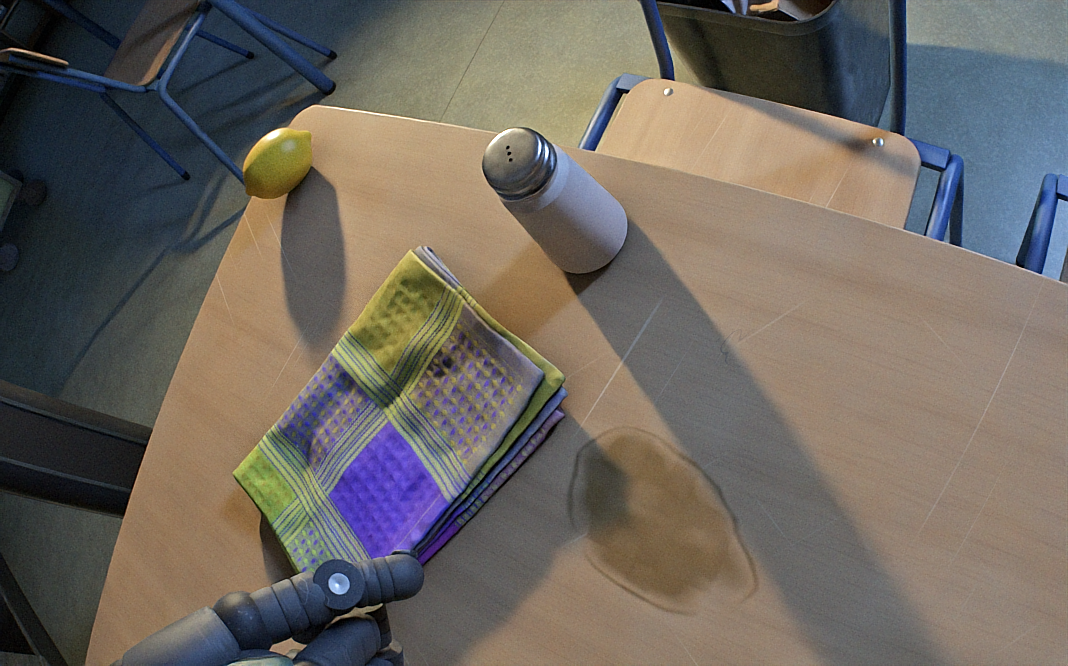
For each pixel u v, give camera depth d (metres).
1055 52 1.070
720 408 0.419
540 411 0.450
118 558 0.621
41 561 1.977
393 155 0.593
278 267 0.617
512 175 0.391
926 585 0.339
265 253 0.631
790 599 0.369
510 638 0.432
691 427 0.423
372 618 0.237
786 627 0.366
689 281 0.449
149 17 1.665
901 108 0.693
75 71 1.355
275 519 0.520
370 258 0.570
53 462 0.830
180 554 0.579
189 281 1.927
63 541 1.930
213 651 0.192
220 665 0.191
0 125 3.559
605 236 0.453
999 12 1.141
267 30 1.637
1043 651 0.296
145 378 1.907
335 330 0.565
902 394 0.374
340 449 0.512
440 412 0.484
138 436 0.985
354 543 0.487
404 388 0.506
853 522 0.367
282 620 0.210
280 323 0.596
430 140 0.580
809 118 0.768
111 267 2.183
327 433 0.521
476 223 0.533
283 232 0.628
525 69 1.593
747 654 0.370
